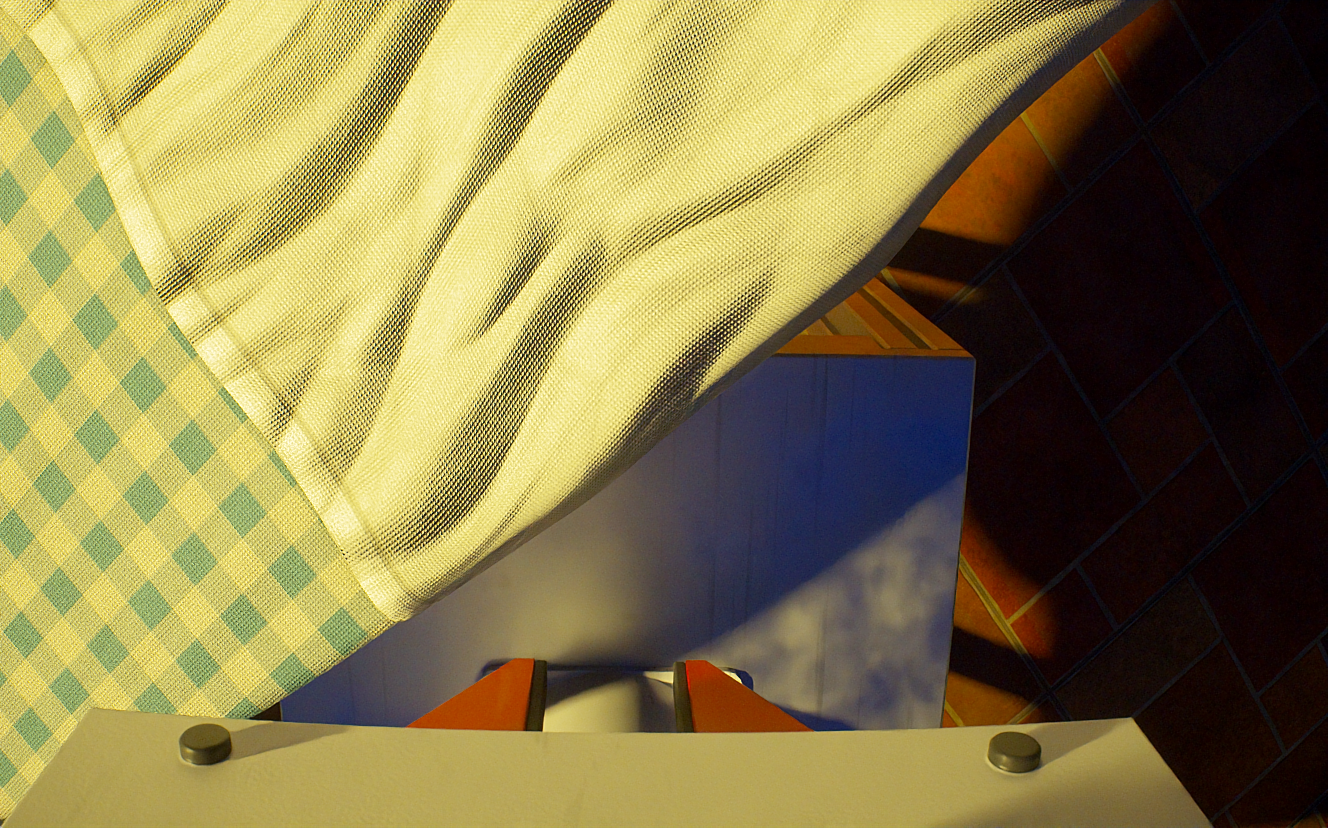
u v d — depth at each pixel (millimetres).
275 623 398
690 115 362
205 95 355
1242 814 1496
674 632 571
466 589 562
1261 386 1352
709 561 563
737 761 126
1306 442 1372
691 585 566
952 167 373
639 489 554
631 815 116
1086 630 1416
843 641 576
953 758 126
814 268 373
